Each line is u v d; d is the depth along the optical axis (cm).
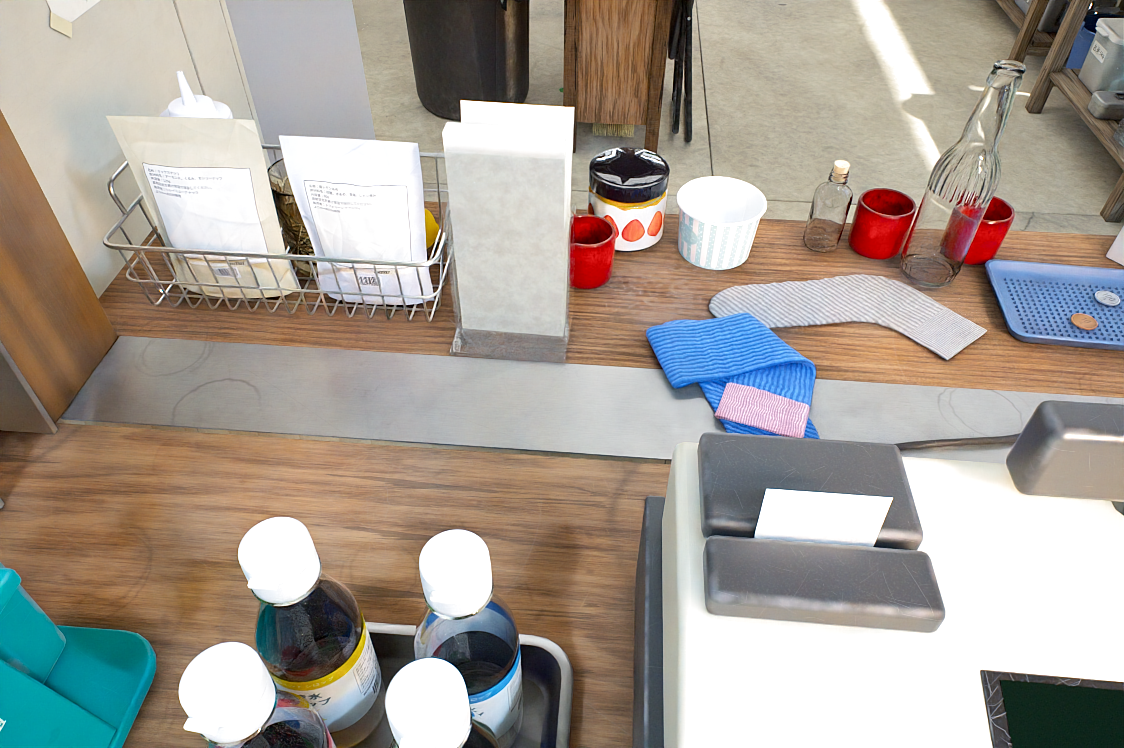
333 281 81.4
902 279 86.5
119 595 59.4
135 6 103.7
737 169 276.7
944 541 41.2
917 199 263.6
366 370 76.1
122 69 101.8
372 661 48.5
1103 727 35.3
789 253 89.8
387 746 51.4
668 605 43.7
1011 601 38.9
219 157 72.9
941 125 299.6
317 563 41.3
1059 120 302.5
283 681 44.1
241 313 81.9
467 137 65.3
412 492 66.2
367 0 385.6
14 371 65.1
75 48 93.0
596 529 63.7
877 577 37.8
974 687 36.3
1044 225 253.2
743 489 41.4
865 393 74.3
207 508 64.9
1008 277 86.2
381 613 58.4
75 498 65.6
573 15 251.0
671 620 41.6
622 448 69.4
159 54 109.6
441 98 294.9
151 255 88.8
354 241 76.7
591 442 69.9
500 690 44.6
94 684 52.9
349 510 64.9
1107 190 267.8
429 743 33.5
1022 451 40.8
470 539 40.1
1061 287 85.0
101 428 71.0
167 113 77.7
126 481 66.9
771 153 284.5
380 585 60.0
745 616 37.8
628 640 57.0
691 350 76.1
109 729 49.9
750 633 37.6
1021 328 80.3
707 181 89.2
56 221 69.6
